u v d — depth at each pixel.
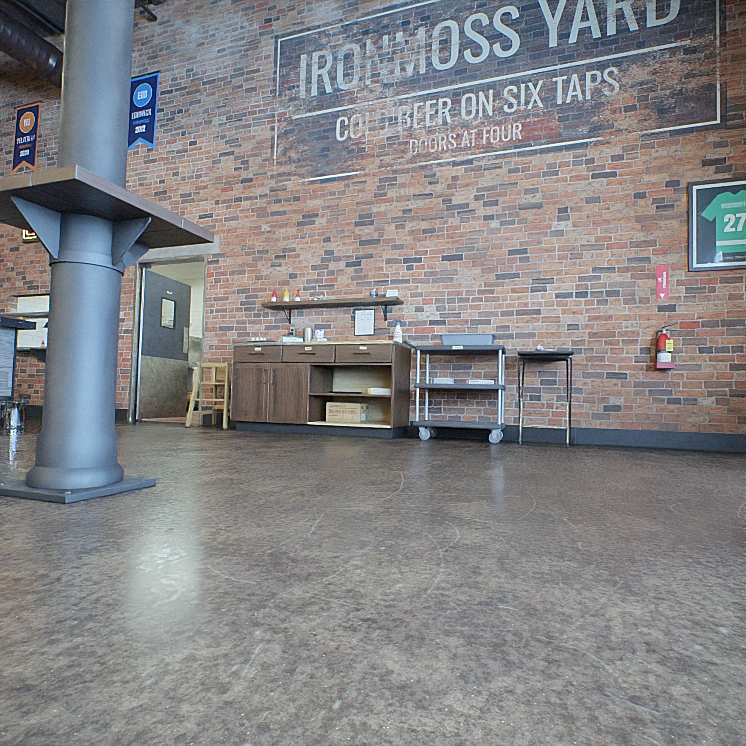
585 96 4.763
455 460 3.110
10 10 6.905
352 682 0.662
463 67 5.189
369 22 5.588
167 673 0.672
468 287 5.052
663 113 4.526
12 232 7.430
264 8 6.087
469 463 2.980
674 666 0.723
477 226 5.053
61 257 1.819
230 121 6.173
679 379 4.373
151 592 0.942
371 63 5.555
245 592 0.953
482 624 0.843
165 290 7.033
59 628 0.791
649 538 1.411
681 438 4.340
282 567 1.097
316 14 5.831
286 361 5.041
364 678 0.672
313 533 1.375
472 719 0.591
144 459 2.796
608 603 0.945
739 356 4.231
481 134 5.089
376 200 5.447
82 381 1.821
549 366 4.747
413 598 0.945
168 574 1.038
